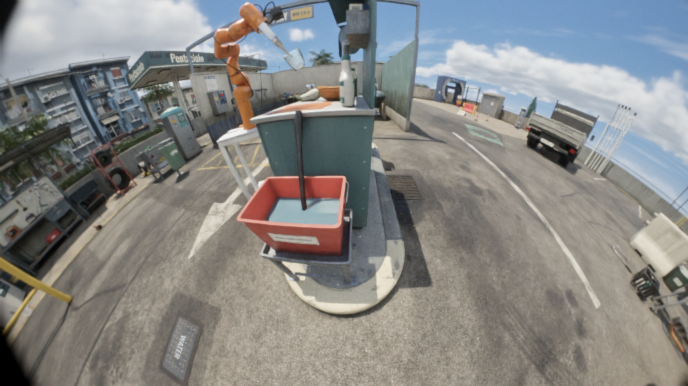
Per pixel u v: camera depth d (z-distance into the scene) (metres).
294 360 0.397
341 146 0.548
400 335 0.524
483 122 6.634
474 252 0.884
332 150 0.558
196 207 1.187
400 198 1.412
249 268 0.784
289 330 0.523
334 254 0.480
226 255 0.824
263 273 0.775
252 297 0.631
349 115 0.473
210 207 1.215
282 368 0.351
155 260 0.559
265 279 0.744
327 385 0.315
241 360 0.323
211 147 3.008
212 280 0.641
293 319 0.576
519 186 1.566
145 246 0.603
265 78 5.234
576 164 3.026
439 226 1.121
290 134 0.508
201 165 2.107
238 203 1.303
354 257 0.789
